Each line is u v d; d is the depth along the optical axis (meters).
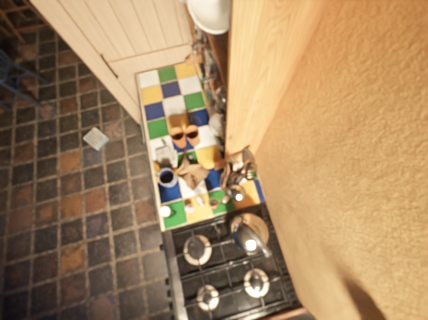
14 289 1.785
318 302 0.698
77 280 1.791
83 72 2.536
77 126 2.290
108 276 1.794
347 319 0.528
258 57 0.385
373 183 0.321
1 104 2.245
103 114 2.332
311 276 0.699
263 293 0.930
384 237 0.328
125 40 1.150
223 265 0.963
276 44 0.366
